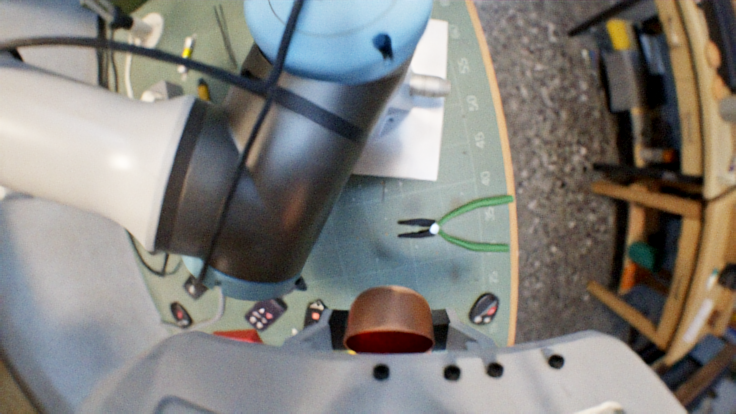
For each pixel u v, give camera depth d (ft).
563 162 3.644
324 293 1.172
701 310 1.453
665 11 1.207
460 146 0.988
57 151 0.199
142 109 0.293
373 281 1.139
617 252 3.853
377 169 0.986
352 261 1.126
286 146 0.359
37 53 0.619
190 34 0.961
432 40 0.863
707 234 1.325
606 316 4.176
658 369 3.694
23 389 0.371
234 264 0.405
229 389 0.211
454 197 1.032
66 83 0.209
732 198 1.132
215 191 0.329
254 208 0.372
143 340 1.185
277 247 0.423
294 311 1.209
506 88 3.506
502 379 0.206
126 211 0.283
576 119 3.459
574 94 3.370
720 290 1.368
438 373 0.233
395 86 0.434
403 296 0.354
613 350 0.187
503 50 3.373
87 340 0.813
